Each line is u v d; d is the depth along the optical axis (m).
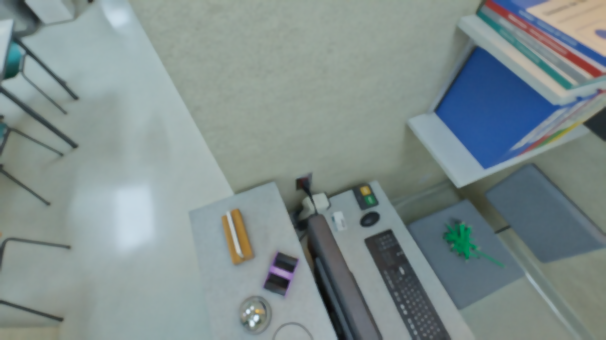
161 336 1.577
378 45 0.622
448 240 1.421
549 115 0.637
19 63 2.154
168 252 1.830
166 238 1.880
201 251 0.789
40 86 2.665
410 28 0.618
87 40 3.065
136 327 1.600
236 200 0.876
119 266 1.780
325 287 0.742
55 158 2.222
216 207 0.863
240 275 0.755
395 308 1.014
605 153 1.194
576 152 1.295
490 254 1.385
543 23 0.536
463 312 1.656
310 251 0.955
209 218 0.843
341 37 0.561
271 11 0.458
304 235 1.146
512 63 0.574
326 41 0.554
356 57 0.625
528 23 0.556
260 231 0.822
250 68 0.535
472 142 0.873
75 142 2.264
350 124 0.855
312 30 0.520
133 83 2.702
